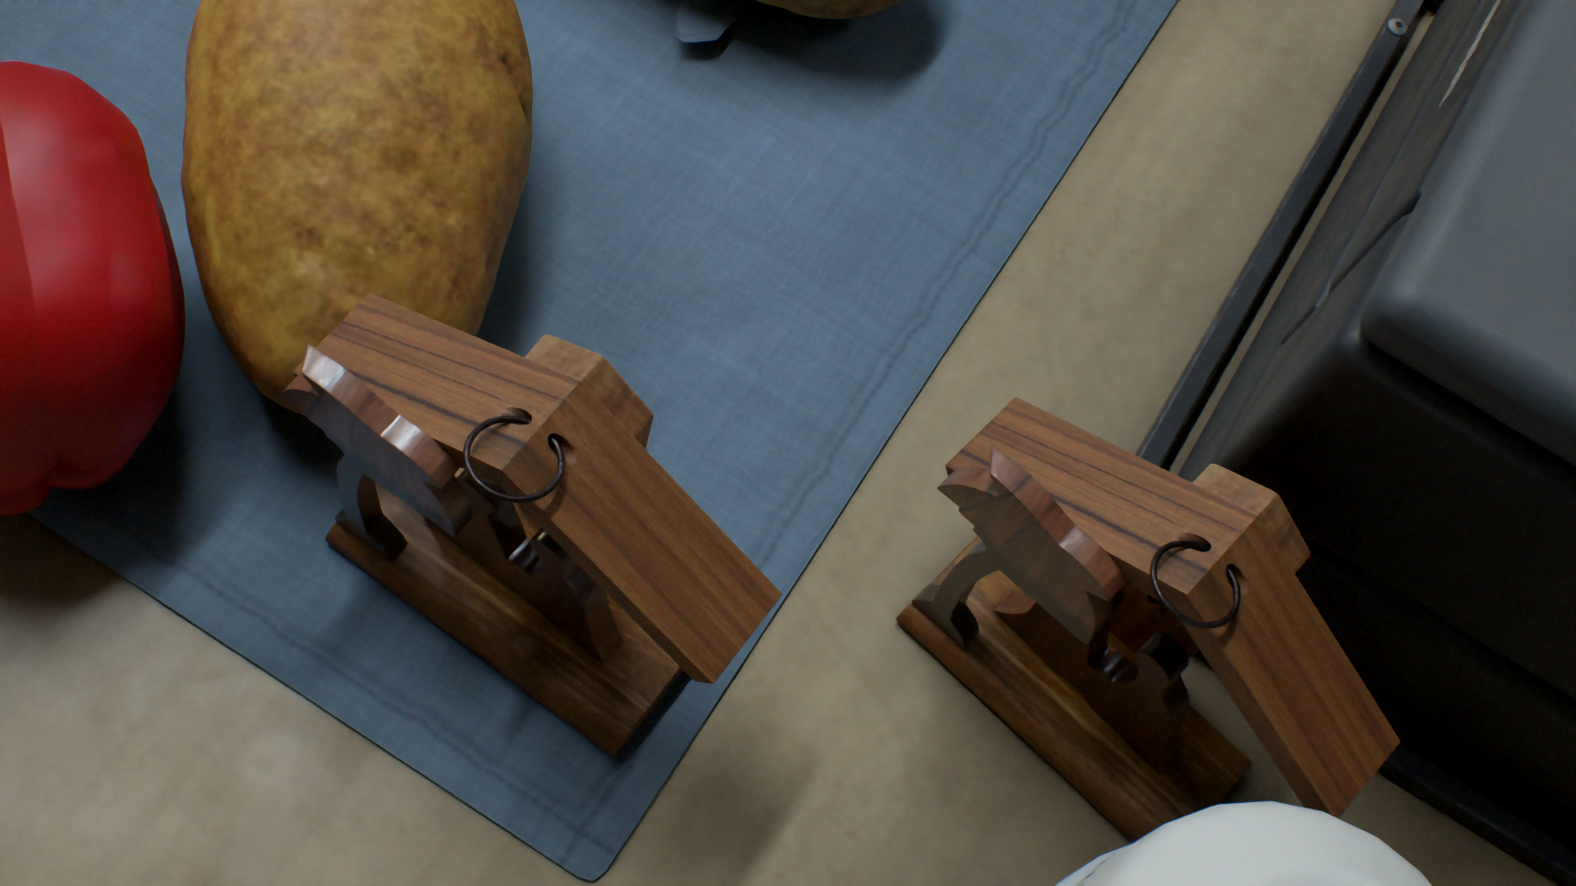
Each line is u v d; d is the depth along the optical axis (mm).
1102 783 394
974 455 361
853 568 412
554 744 384
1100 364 444
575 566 364
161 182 423
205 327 410
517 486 316
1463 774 414
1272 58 491
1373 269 334
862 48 470
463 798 377
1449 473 333
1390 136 429
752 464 418
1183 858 292
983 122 466
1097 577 336
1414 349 313
